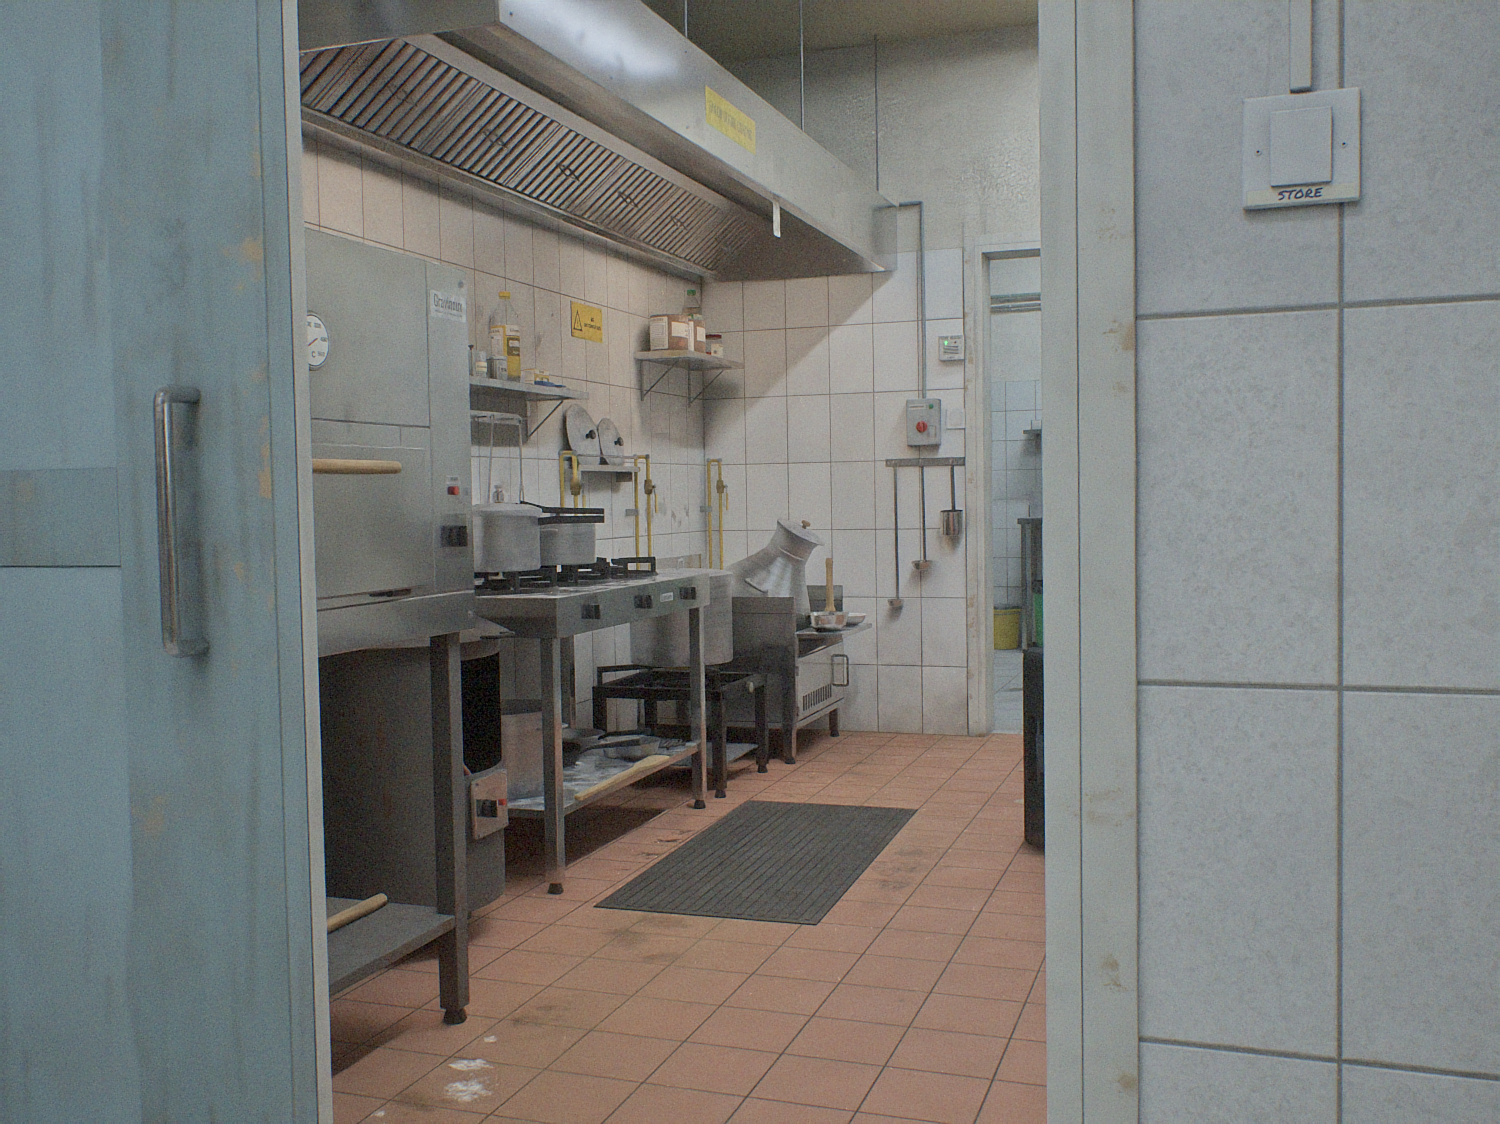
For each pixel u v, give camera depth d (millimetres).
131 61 1396
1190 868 1151
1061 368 1154
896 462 6075
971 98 5926
